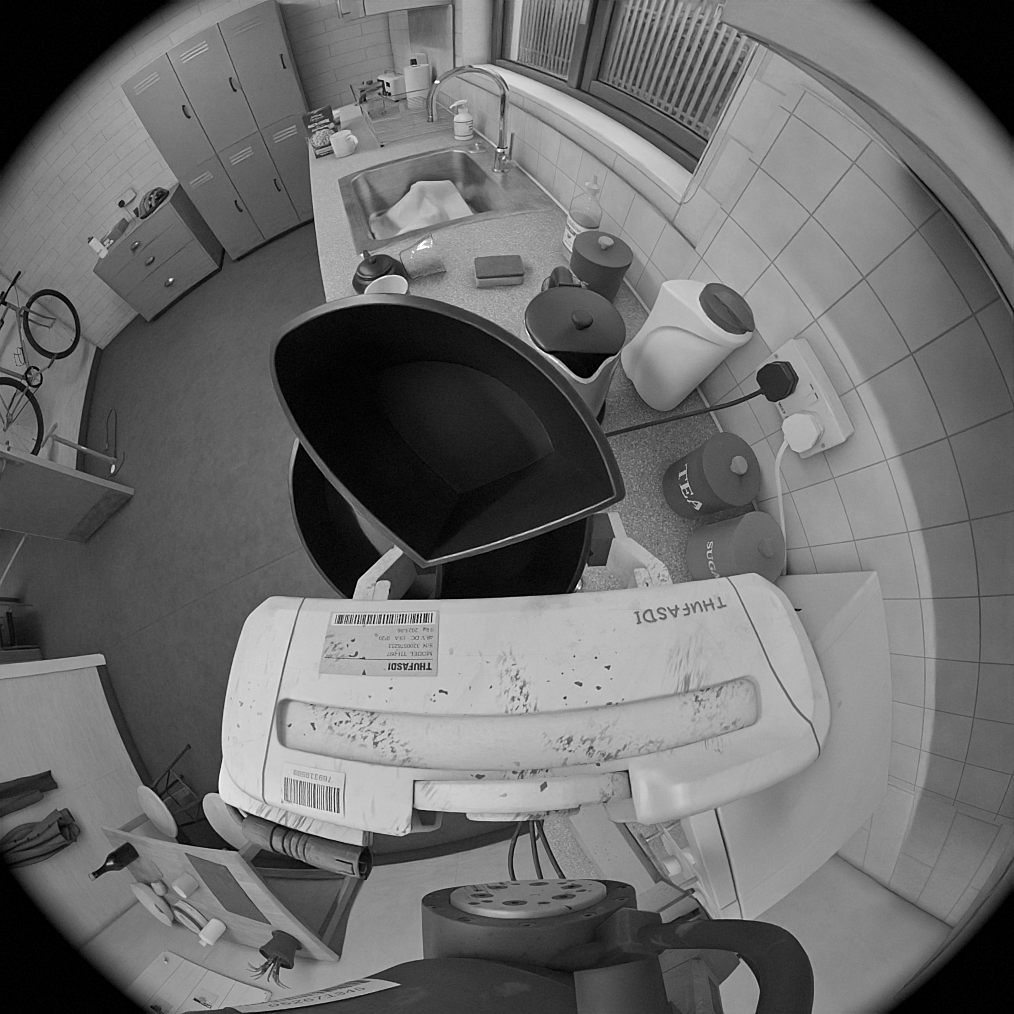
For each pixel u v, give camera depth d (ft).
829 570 1.392
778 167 0.667
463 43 1.388
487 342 0.304
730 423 1.824
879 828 0.835
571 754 0.248
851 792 0.761
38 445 2.344
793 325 1.108
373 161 2.291
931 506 0.720
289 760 0.221
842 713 0.827
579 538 0.493
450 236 2.075
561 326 1.145
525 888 0.199
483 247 2.066
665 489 1.811
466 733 0.264
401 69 2.815
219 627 4.187
